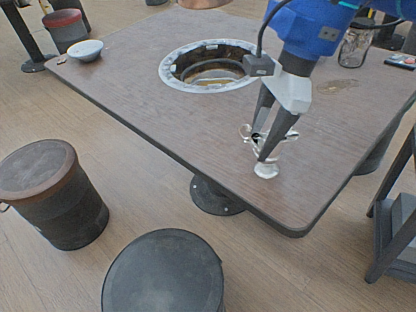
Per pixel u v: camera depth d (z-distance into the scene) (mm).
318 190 590
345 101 789
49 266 1307
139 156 1763
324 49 422
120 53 1150
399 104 757
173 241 840
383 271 1023
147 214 1456
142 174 1655
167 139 749
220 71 1145
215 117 795
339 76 878
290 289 1136
